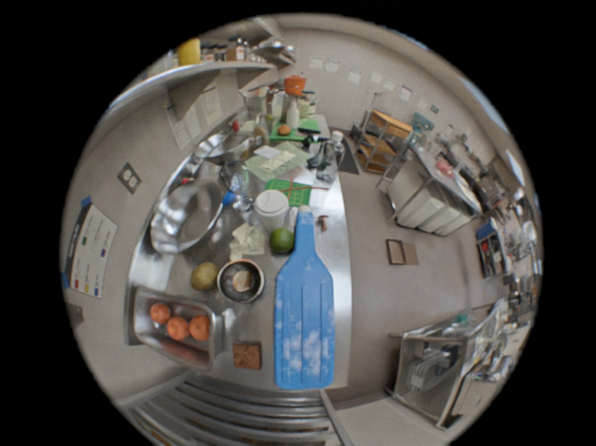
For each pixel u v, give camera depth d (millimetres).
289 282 345
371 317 1243
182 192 402
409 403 523
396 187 1582
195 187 417
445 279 1475
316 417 312
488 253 1596
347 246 459
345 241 465
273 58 614
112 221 172
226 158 462
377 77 1029
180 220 426
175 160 415
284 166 576
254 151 615
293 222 473
